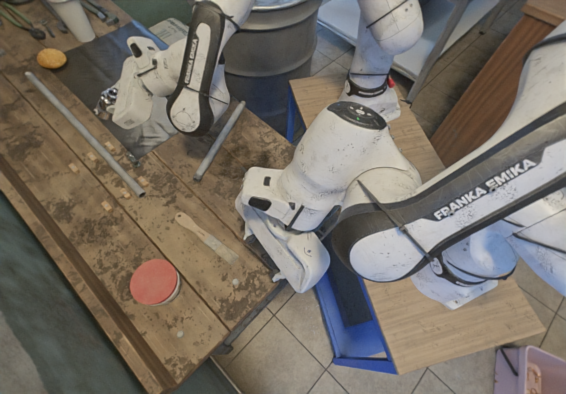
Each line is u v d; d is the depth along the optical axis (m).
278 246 0.475
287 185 0.394
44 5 1.109
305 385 1.309
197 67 0.560
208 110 0.605
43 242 0.604
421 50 2.064
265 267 0.690
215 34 0.533
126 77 0.720
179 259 0.690
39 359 0.356
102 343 0.518
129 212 0.740
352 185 0.367
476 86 1.428
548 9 1.107
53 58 0.940
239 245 0.712
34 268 0.521
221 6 0.525
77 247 0.693
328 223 0.749
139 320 0.626
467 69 2.349
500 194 0.245
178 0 2.183
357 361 0.956
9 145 0.818
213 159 0.825
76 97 0.910
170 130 0.864
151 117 0.885
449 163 1.818
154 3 2.075
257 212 0.498
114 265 0.677
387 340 0.685
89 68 0.969
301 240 0.450
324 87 1.064
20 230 0.599
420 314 0.714
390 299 0.728
